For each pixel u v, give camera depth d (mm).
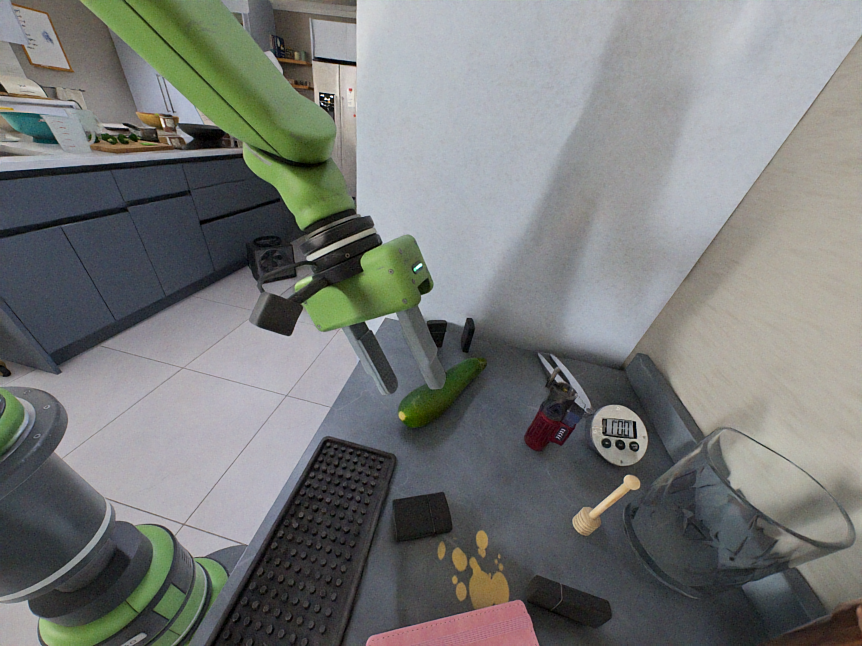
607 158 432
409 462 367
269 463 1196
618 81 385
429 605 260
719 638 266
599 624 247
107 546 414
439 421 424
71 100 4077
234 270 2430
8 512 279
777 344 338
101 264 1486
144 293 1722
